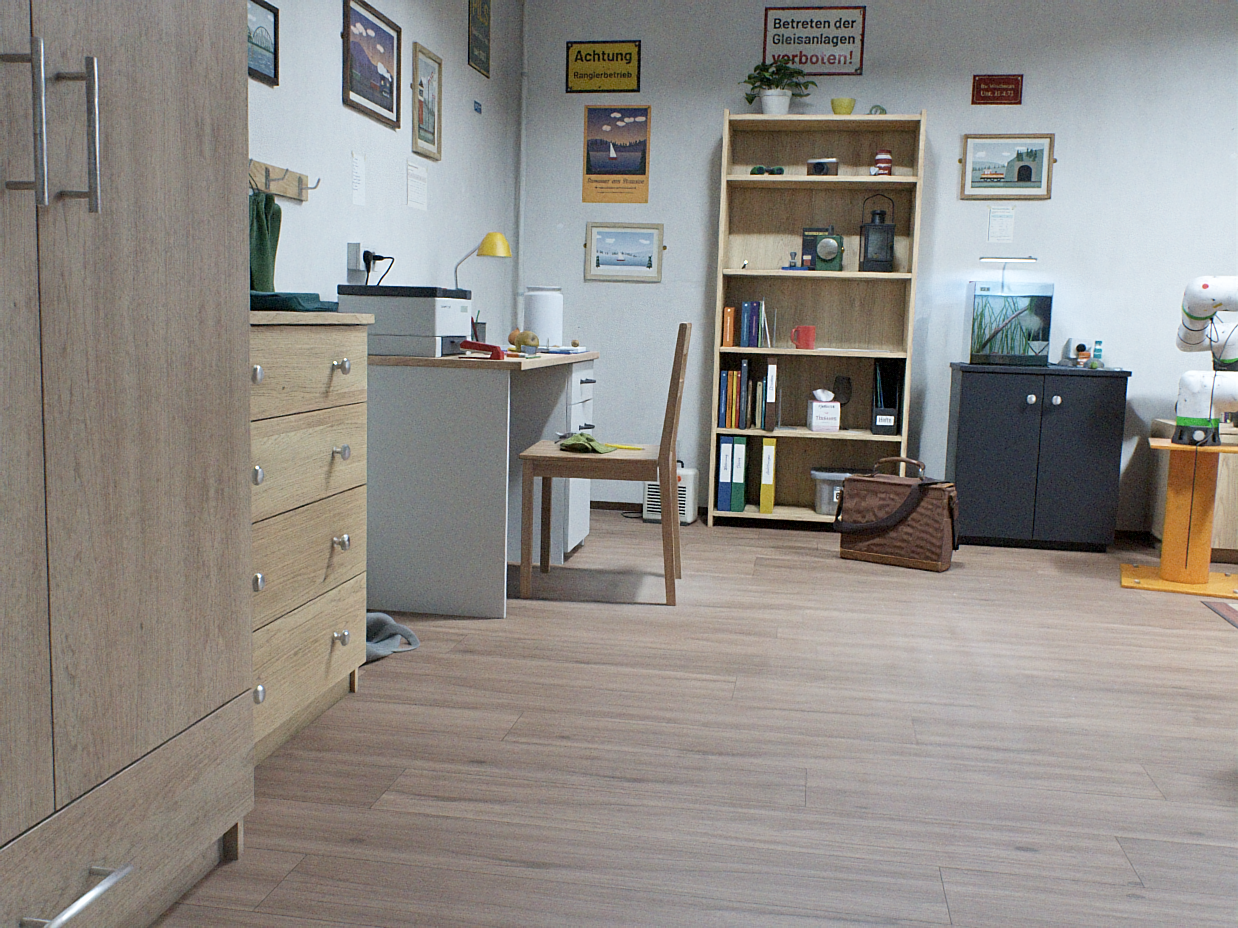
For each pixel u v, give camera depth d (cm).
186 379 162.0
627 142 522.6
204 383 166.8
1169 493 416.1
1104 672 307.0
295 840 196.2
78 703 141.5
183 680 165.2
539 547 421.3
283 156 315.1
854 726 260.0
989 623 354.5
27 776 132.8
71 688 140.0
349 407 256.0
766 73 480.1
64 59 132.9
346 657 261.4
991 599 386.1
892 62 500.1
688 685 285.7
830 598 380.8
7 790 129.5
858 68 502.1
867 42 500.8
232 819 181.7
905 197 504.8
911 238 491.7
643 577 403.6
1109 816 215.7
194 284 162.8
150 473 154.4
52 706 136.8
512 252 537.3
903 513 429.4
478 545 342.0
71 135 134.8
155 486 155.7
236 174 172.8
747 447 512.7
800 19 503.7
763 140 512.0
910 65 499.0
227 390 173.4
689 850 196.8
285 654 230.6
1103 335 498.6
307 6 324.9
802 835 203.9
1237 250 486.0
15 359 127.3
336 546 252.8
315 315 233.5
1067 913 179.3
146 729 156.5
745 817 210.6
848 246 511.2
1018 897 183.9
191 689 167.5
